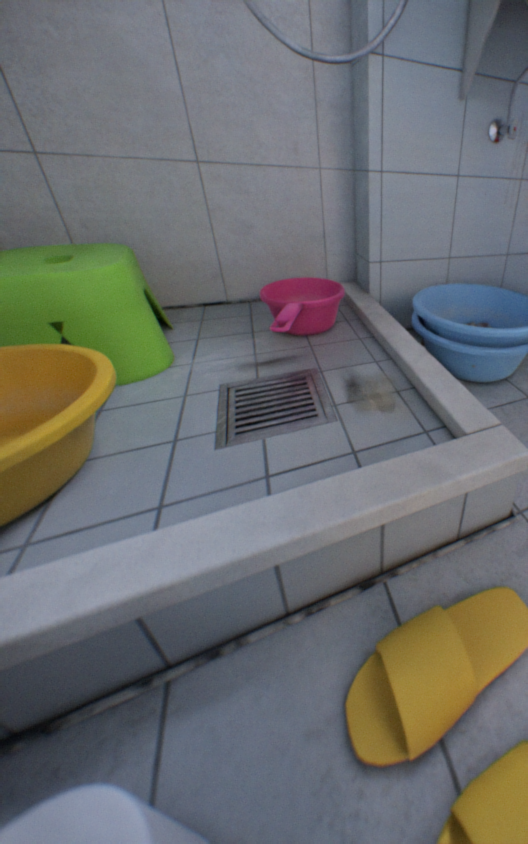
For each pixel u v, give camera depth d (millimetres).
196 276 772
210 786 238
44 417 410
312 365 584
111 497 338
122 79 590
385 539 343
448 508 367
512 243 970
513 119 741
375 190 746
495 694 287
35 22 526
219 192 720
